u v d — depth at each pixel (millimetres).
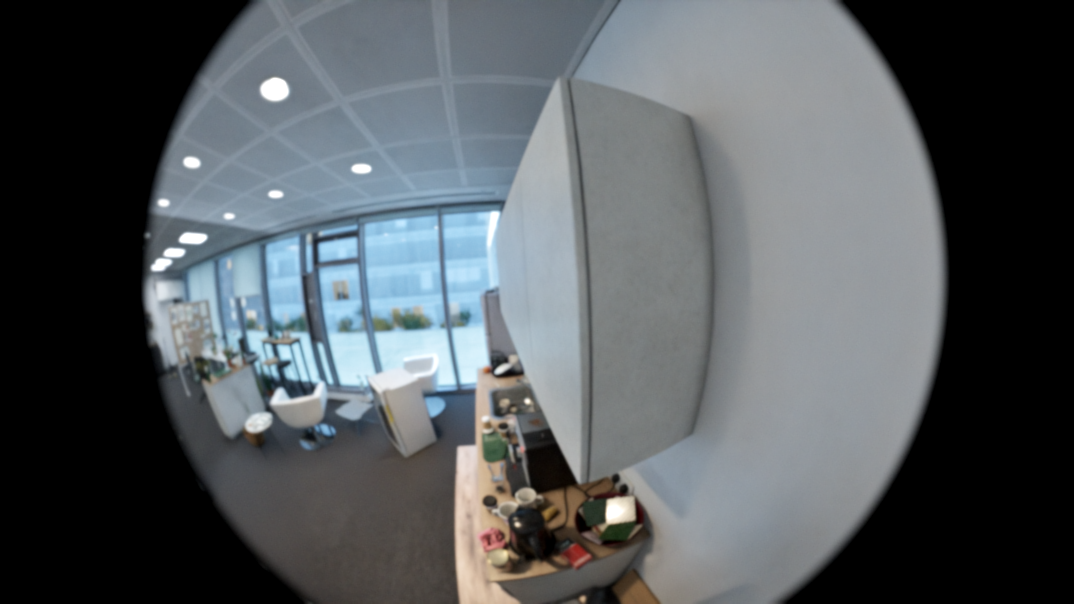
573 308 333
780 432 198
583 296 316
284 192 1207
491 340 2290
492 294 2264
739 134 271
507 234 1120
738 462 265
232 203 732
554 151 354
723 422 335
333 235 2604
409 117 1021
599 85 310
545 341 517
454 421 2494
